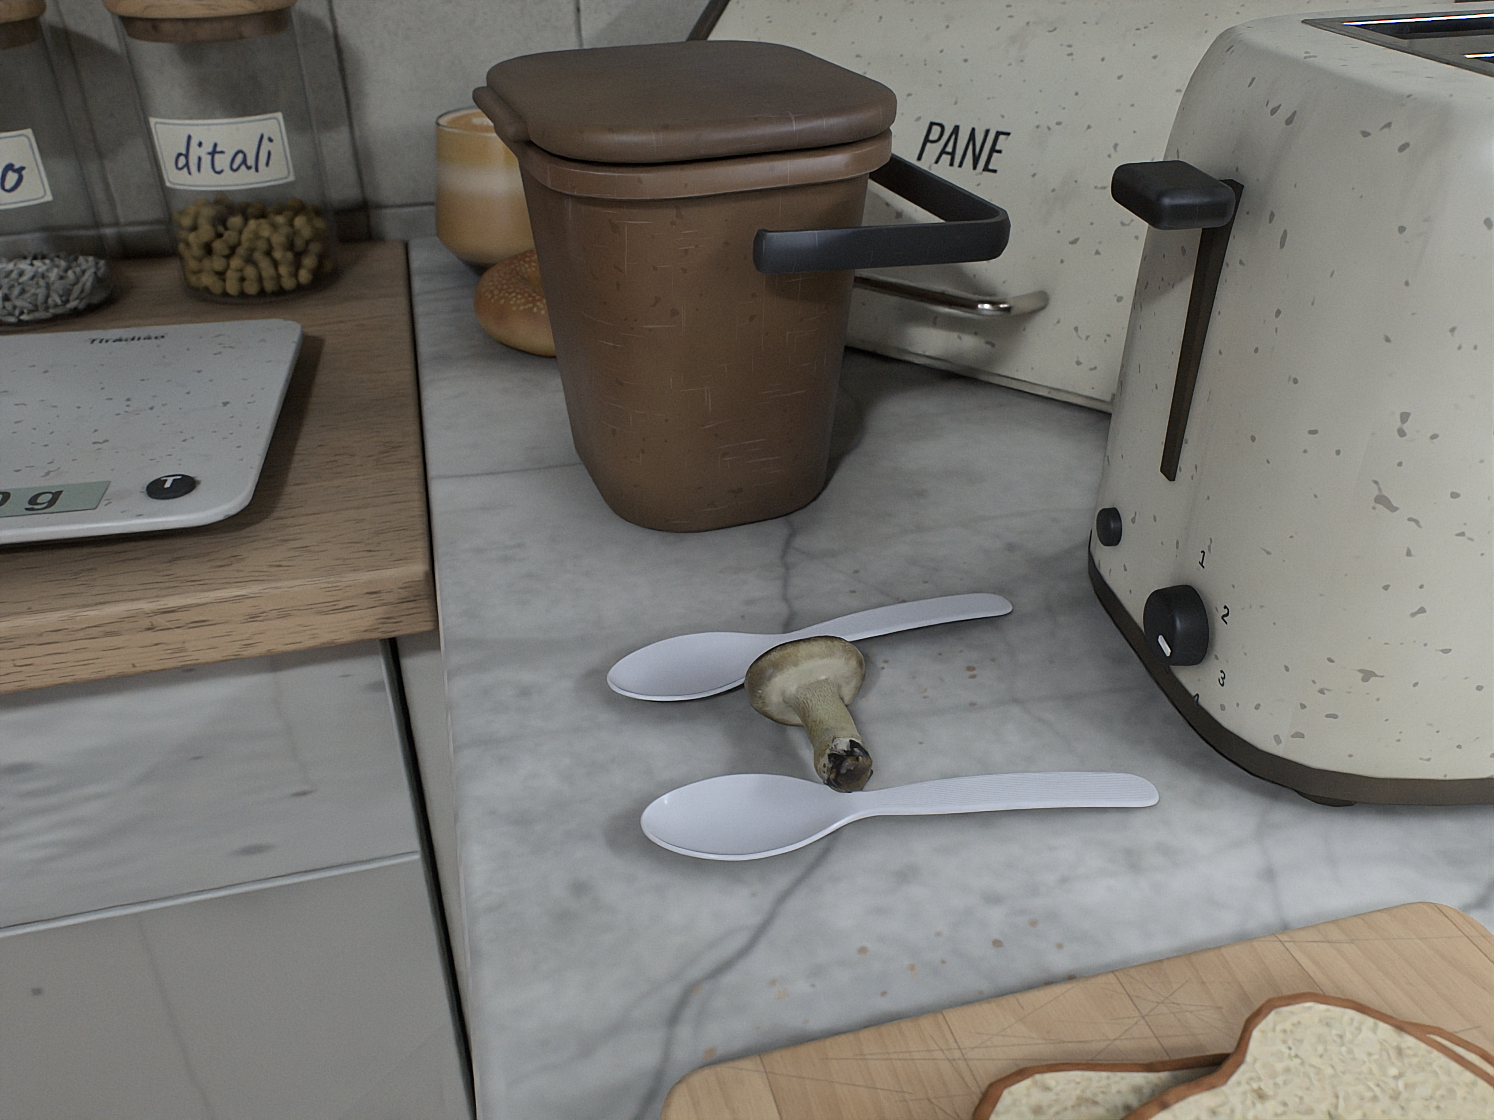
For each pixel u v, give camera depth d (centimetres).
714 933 32.9
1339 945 30.0
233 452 53.6
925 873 34.6
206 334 65.5
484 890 34.3
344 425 60.1
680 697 40.2
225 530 51.5
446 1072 68.0
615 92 45.2
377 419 60.6
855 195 45.5
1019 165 59.6
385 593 49.1
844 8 67.6
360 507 53.1
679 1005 30.9
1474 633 32.8
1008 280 60.1
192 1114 64.9
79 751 53.2
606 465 50.4
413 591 49.4
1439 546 31.7
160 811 55.6
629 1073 29.3
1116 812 36.6
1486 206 28.2
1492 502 31.0
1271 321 33.0
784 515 52.0
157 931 58.8
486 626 45.3
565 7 81.5
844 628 43.4
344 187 83.6
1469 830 35.8
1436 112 28.7
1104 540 43.0
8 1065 60.5
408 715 62.1
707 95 44.6
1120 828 36.0
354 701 55.3
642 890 34.2
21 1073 60.9
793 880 34.4
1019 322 60.2
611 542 50.3
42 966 58.2
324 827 58.2
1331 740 35.0
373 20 79.2
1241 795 37.1
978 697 41.3
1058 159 58.6
